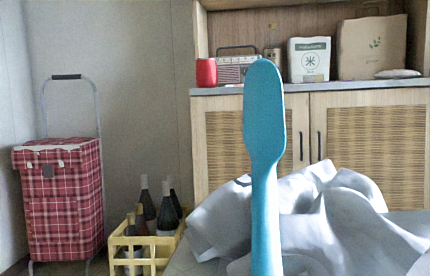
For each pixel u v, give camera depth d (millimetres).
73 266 1948
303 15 1800
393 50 1624
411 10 1644
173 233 1773
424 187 1433
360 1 1761
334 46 1800
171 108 1953
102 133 2021
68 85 2010
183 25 1889
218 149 1513
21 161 1697
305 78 1524
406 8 1701
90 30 1955
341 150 1451
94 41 1960
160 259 1624
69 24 1965
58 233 1738
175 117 1957
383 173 1443
